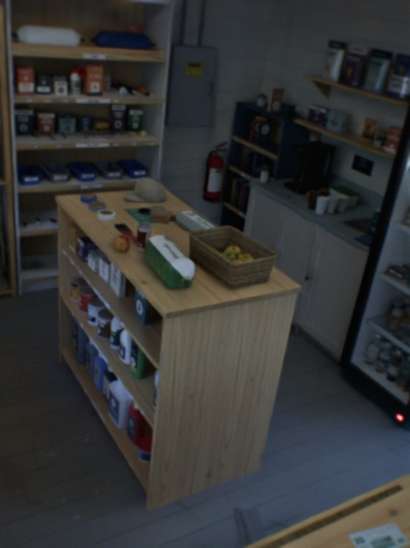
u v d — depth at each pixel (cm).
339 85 389.2
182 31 435.5
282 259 423.1
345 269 368.8
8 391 331.7
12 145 376.5
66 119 413.6
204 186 503.2
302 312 411.5
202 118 471.9
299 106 461.7
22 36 357.4
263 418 279.8
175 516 267.1
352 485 296.5
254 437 283.3
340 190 412.3
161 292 229.4
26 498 266.8
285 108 449.7
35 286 435.8
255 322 244.9
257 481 292.0
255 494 284.1
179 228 291.1
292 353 400.0
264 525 268.2
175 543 254.3
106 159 456.1
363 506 162.6
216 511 272.2
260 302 240.7
